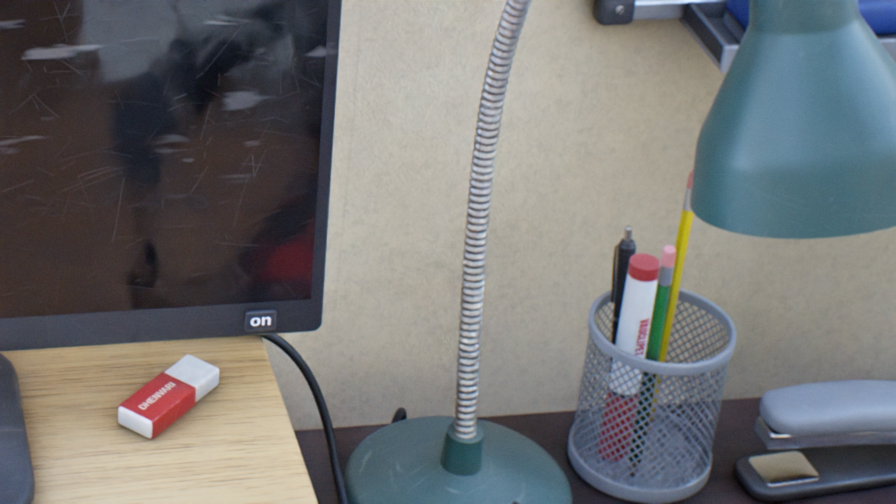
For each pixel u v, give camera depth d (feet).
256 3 3.248
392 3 4.061
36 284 3.403
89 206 3.356
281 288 3.477
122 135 3.311
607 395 3.969
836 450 4.149
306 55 3.300
